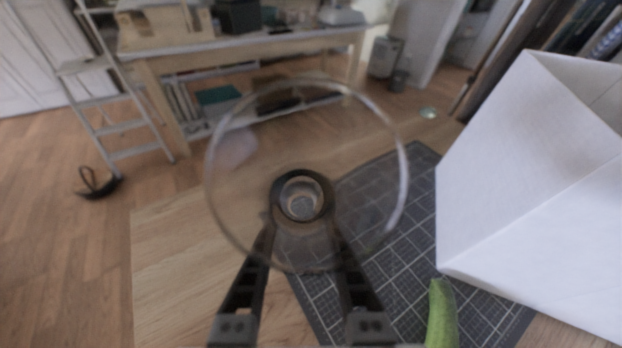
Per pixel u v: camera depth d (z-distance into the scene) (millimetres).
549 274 290
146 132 2118
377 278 386
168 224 450
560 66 357
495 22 3192
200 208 481
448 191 467
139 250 409
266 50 1650
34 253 1243
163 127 2187
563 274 280
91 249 1276
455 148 511
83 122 1404
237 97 2004
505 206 280
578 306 308
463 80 3390
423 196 526
